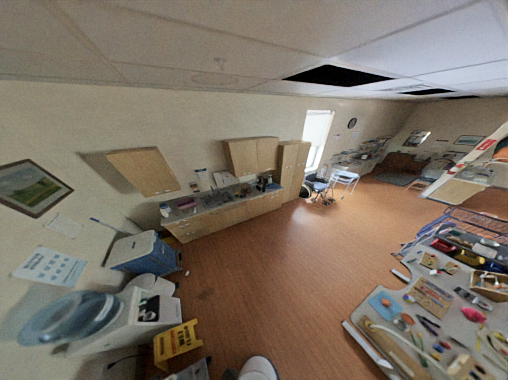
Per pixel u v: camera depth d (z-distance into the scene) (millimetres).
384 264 2038
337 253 2222
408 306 1104
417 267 1382
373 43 669
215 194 2566
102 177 1680
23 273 843
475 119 3756
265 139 2136
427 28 564
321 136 3333
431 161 4685
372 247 2305
